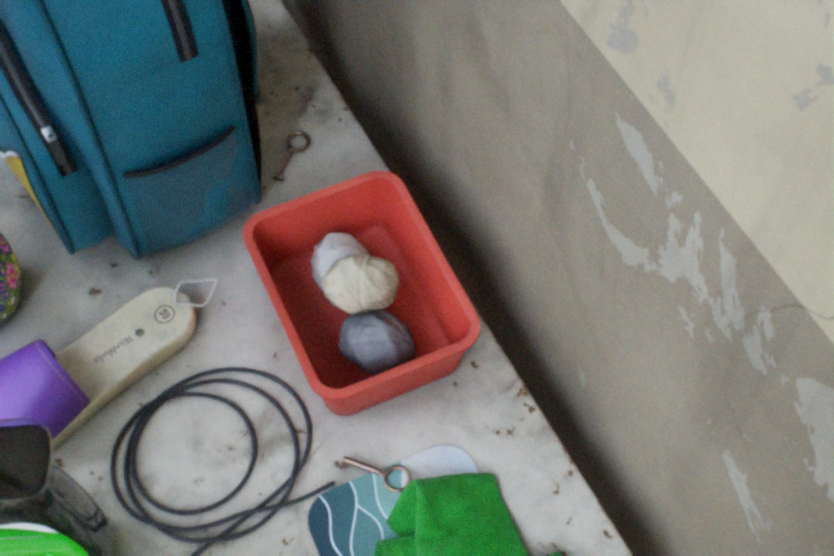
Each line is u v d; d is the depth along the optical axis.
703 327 0.831
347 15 1.307
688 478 0.966
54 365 1.039
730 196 0.725
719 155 0.717
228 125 1.057
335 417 1.091
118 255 1.180
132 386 1.106
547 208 1.005
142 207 1.075
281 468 1.065
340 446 1.076
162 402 1.094
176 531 1.035
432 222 1.336
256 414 1.092
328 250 1.122
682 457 0.959
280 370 1.115
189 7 0.934
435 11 1.055
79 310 1.148
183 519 1.040
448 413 1.094
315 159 1.242
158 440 1.078
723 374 0.832
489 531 1.015
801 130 0.631
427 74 1.144
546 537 1.033
